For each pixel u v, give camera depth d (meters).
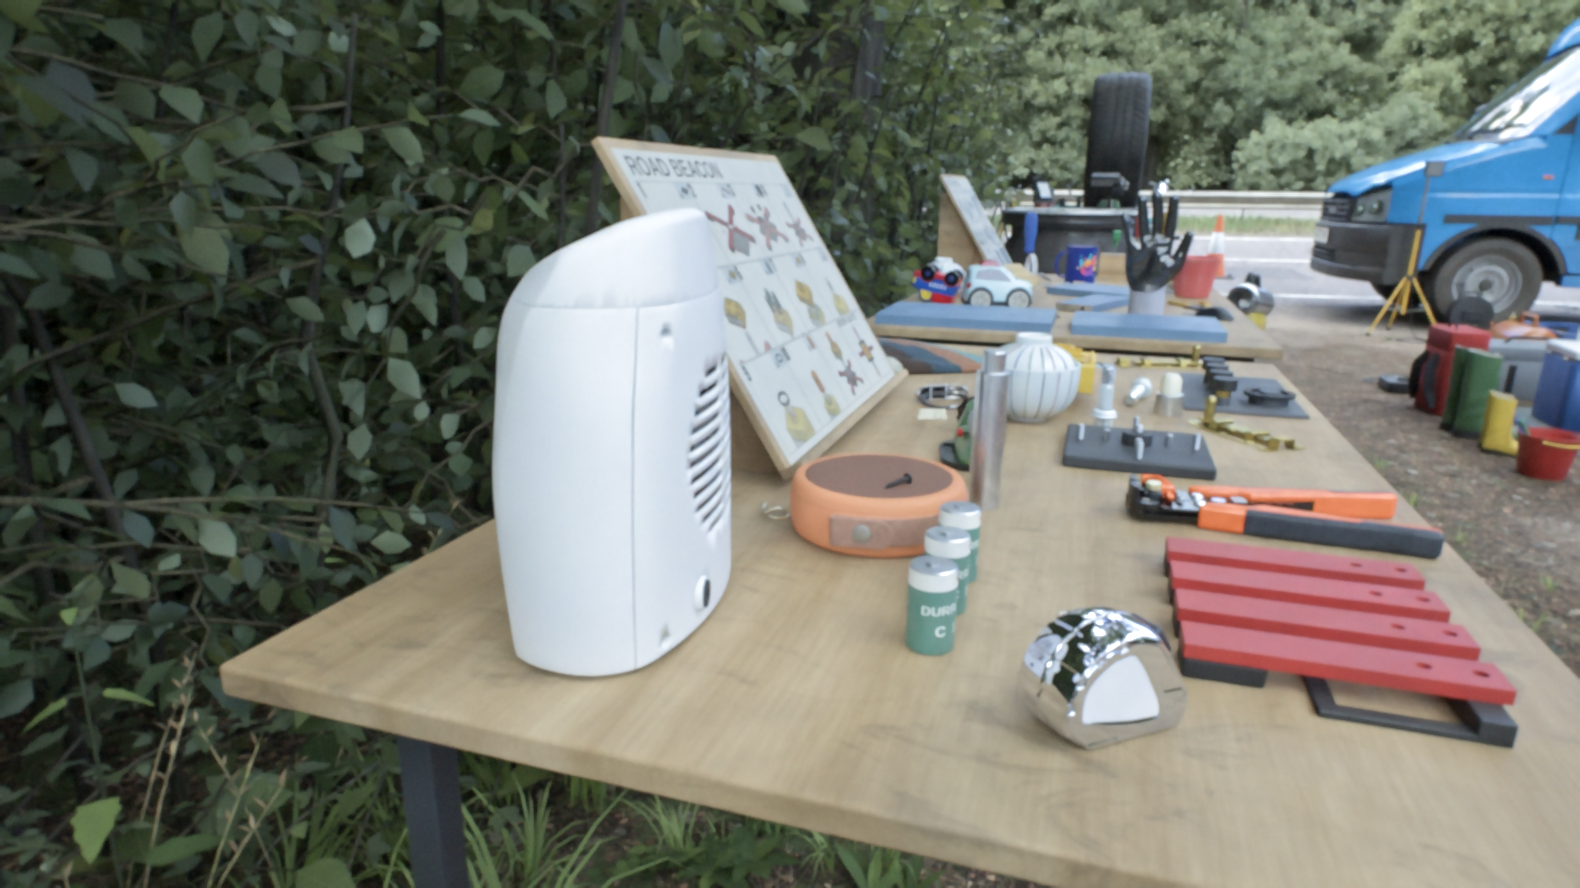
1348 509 0.716
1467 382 3.903
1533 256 6.753
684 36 2.256
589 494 0.452
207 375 1.686
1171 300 2.083
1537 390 4.335
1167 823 0.370
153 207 1.003
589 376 0.445
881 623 0.539
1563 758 0.415
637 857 1.355
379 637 0.517
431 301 1.393
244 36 1.005
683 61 2.416
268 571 1.392
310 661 0.490
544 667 0.476
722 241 0.870
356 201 1.088
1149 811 0.377
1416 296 8.522
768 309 0.892
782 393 0.828
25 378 0.981
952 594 0.495
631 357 0.450
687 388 0.482
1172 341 1.569
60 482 1.634
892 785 0.392
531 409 0.453
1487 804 0.383
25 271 0.810
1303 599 0.538
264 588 1.274
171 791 1.234
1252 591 0.546
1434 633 0.488
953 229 2.372
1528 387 4.678
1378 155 27.552
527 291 0.462
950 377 1.250
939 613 0.494
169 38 1.587
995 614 0.551
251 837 1.085
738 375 0.768
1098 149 4.301
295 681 0.471
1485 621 0.548
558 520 0.456
